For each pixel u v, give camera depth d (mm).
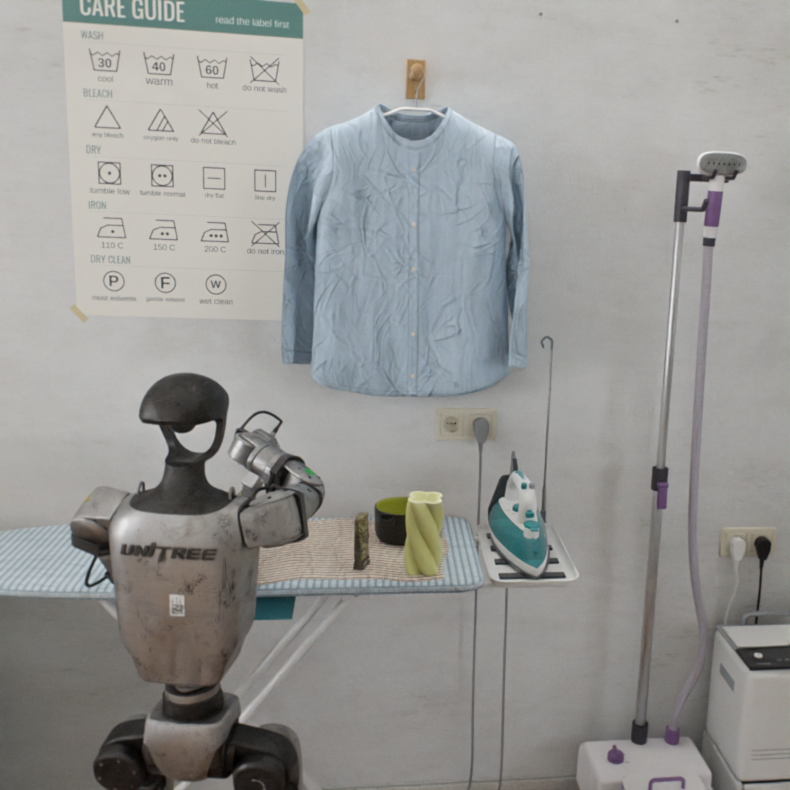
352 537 1830
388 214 1868
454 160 1867
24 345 1926
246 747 1385
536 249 2032
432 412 2078
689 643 2297
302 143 1914
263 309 1976
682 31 1974
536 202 2009
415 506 1624
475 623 2168
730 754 2104
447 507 2132
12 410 1951
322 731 2210
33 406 1955
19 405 1950
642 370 2126
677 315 2109
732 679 2096
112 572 1402
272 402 2023
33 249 1888
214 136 1888
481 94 1945
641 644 2142
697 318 2118
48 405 1959
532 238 2025
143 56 1837
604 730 2317
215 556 1272
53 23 1804
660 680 2308
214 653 1309
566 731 2303
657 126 2010
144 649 1315
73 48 1817
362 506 2103
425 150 1853
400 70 1912
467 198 1884
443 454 2103
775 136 2051
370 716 2219
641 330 2105
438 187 1874
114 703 2122
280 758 1391
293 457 1533
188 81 1859
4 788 2130
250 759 1376
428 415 2079
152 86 1851
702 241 2080
